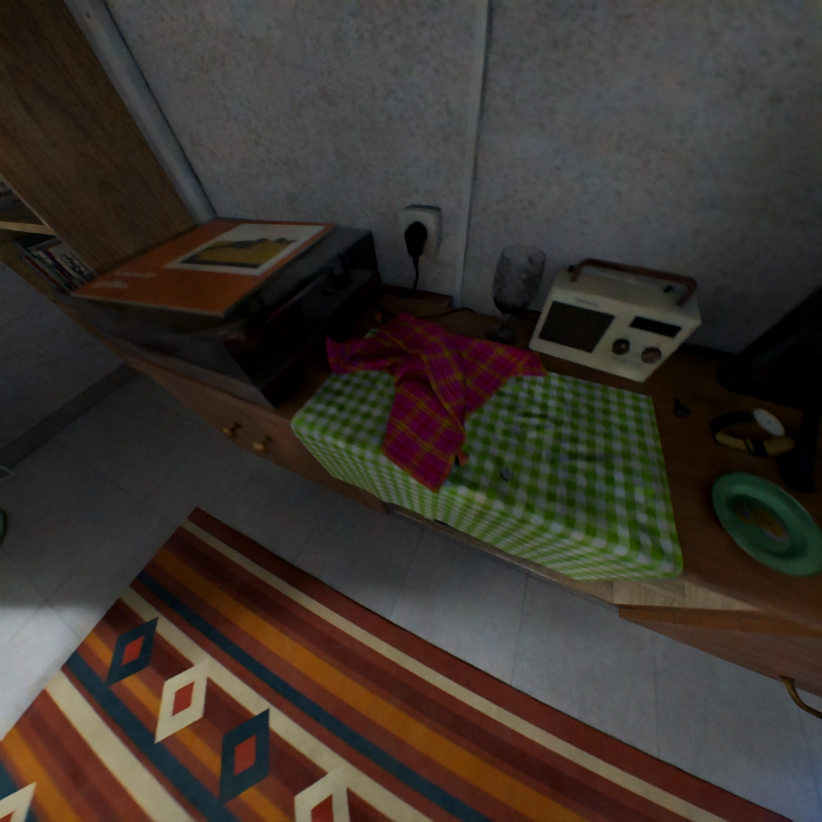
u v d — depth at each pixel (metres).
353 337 0.479
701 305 0.394
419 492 0.360
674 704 0.527
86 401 1.123
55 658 0.606
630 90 0.269
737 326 0.393
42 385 0.986
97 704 0.553
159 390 1.198
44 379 0.987
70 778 0.479
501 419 0.355
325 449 0.381
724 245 0.331
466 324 0.495
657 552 0.246
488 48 0.286
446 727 0.527
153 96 0.469
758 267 0.332
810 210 0.274
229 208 0.614
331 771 0.492
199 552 0.758
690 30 0.224
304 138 0.436
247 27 0.346
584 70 0.271
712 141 0.271
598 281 0.359
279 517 0.820
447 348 0.403
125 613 0.665
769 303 0.355
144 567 0.735
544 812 0.448
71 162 0.464
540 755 0.495
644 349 0.351
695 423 0.339
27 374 0.940
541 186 0.367
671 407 0.357
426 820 0.449
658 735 0.501
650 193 0.326
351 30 0.314
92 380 1.127
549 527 0.273
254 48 0.362
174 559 0.747
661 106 0.268
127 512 0.842
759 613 0.284
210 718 0.542
